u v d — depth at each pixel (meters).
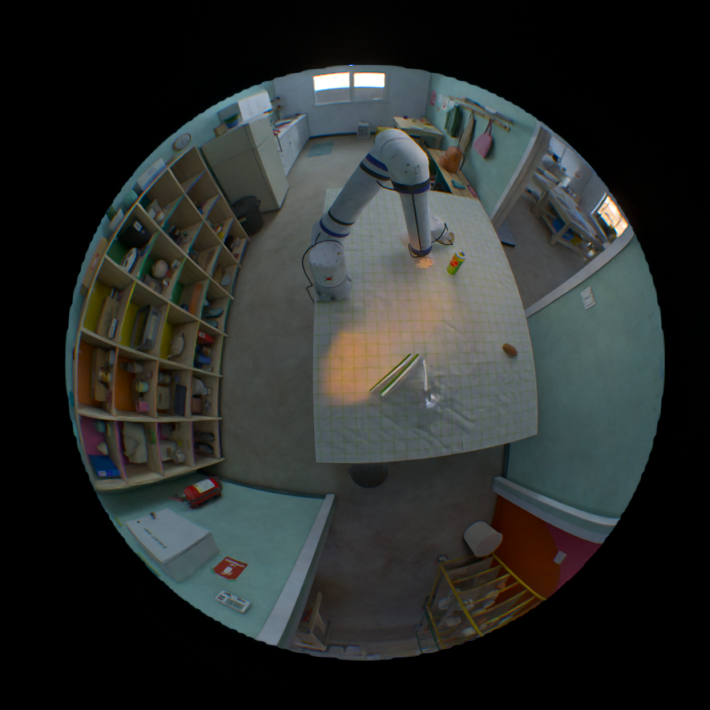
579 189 1.885
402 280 1.170
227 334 1.937
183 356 1.387
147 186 0.368
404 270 1.182
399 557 1.527
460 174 1.872
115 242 0.420
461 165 1.726
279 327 1.944
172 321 1.360
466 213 1.298
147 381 0.947
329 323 1.124
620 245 0.266
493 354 1.094
